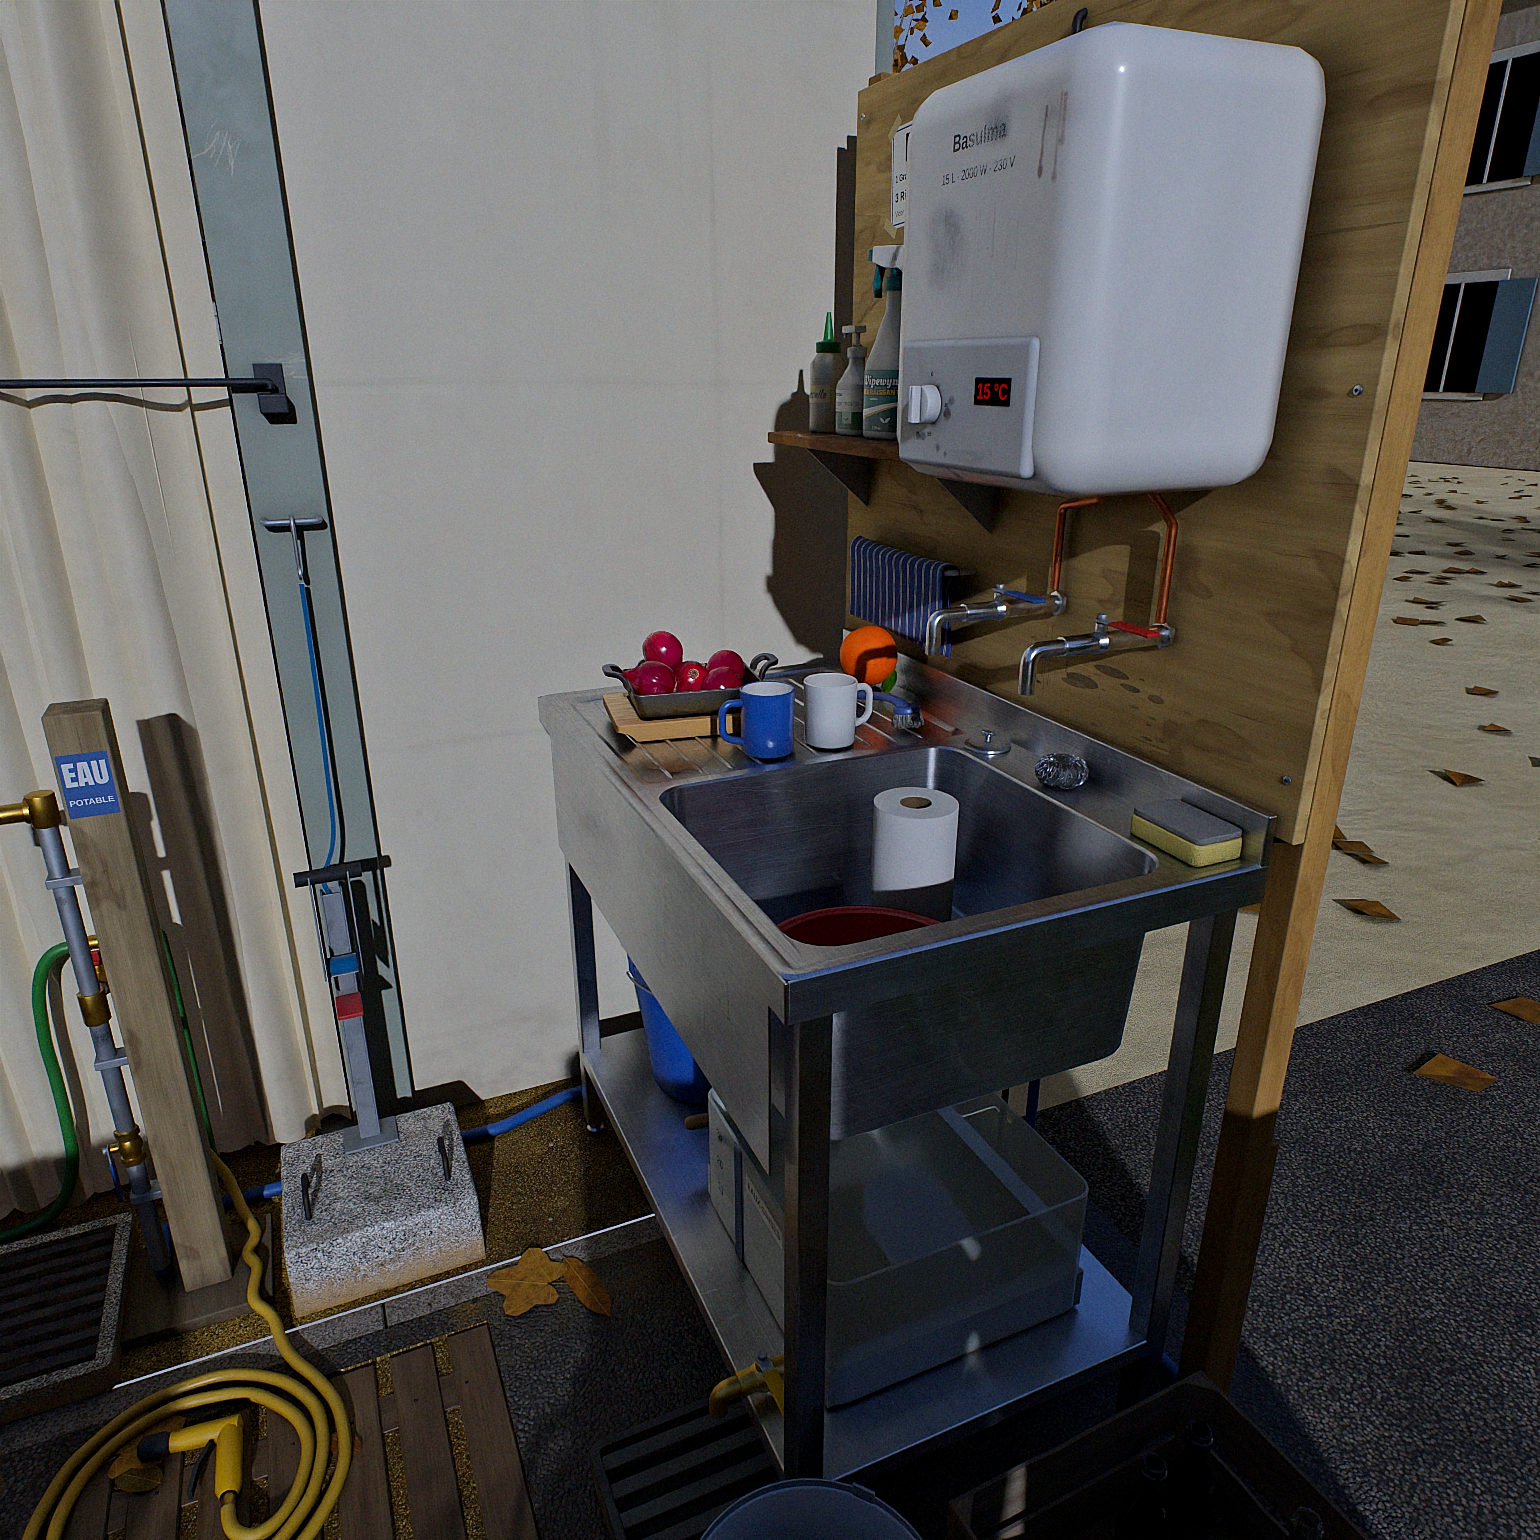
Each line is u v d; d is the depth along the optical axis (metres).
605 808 1.533
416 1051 2.133
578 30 1.671
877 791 1.573
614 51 1.700
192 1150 1.675
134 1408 1.560
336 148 1.601
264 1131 2.031
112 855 1.491
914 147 1.135
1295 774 1.161
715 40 1.757
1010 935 1.077
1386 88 0.964
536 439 1.842
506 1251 1.853
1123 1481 1.409
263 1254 1.821
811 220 1.918
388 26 1.576
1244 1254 1.408
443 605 1.872
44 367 1.537
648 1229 1.900
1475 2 0.913
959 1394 1.370
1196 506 1.231
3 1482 1.476
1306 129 0.983
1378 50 0.966
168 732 1.742
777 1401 1.291
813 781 1.524
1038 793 1.415
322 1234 1.719
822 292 1.970
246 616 1.779
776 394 1.993
